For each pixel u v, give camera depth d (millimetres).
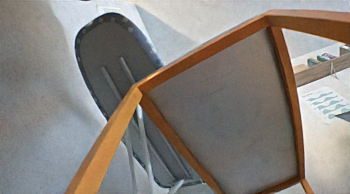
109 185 657
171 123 557
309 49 2040
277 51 391
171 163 823
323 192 675
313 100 1305
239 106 508
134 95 430
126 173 807
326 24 166
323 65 1409
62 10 679
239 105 506
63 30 665
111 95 643
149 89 462
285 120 525
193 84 482
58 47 616
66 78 625
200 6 1929
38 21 524
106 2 1192
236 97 493
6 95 355
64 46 654
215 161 643
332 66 1381
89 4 938
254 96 487
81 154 579
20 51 428
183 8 1957
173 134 543
